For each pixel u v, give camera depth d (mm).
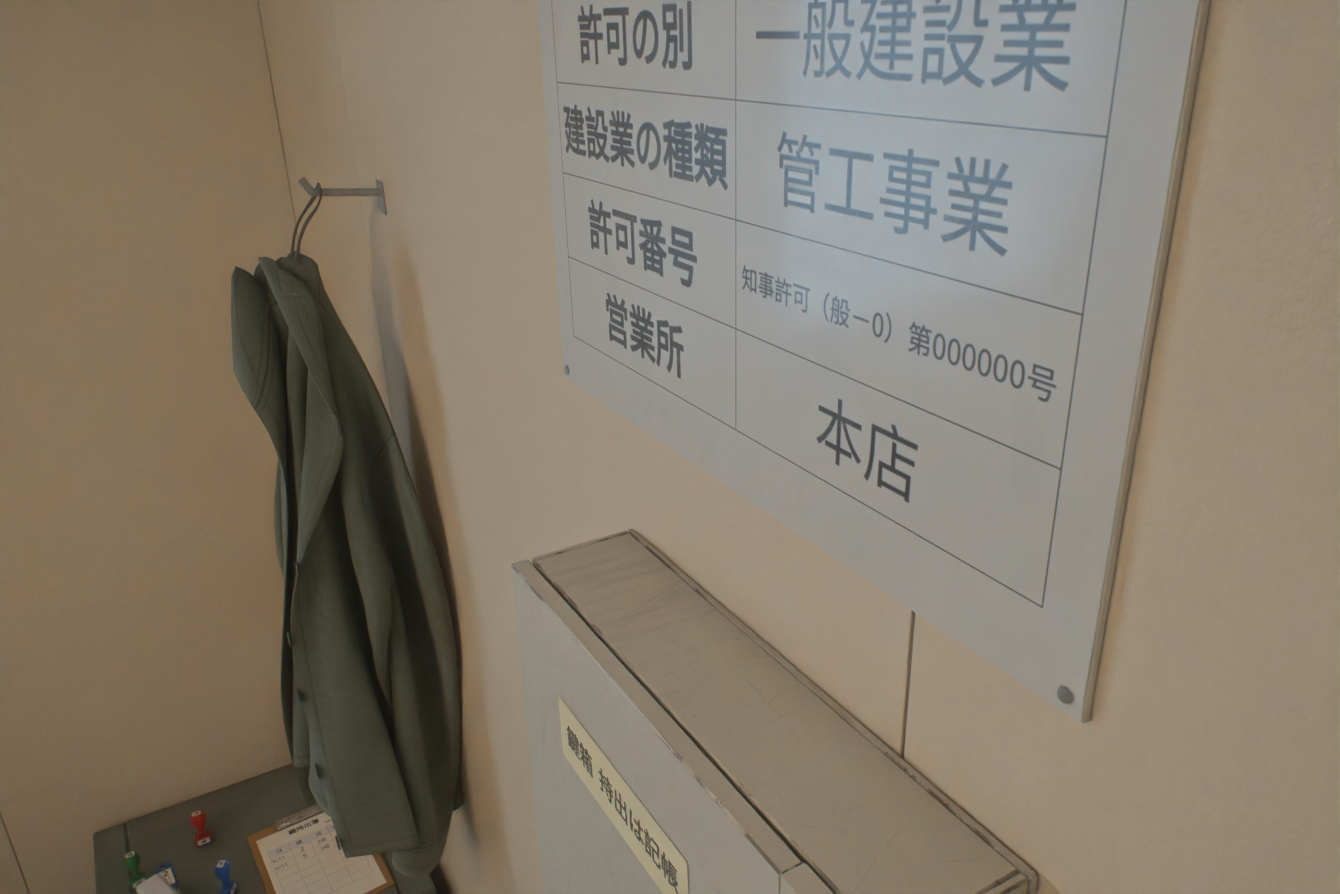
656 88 509
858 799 431
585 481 723
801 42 403
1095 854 365
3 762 1575
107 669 1609
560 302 679
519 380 799
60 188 1366
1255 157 262
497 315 812
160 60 1376
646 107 521
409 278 1025
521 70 663
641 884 540
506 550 933
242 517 1640
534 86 651
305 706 1144
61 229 1382
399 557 1181
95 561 1546
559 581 603
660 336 563
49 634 1547
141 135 1393
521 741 1034
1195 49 266
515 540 902
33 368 1419
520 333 774
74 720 1609
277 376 1053
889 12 357
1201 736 315
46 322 1409
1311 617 275
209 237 1479
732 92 452
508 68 682
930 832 412
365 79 1007
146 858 1624
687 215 509
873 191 385
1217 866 320
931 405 382
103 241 1412
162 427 1532
